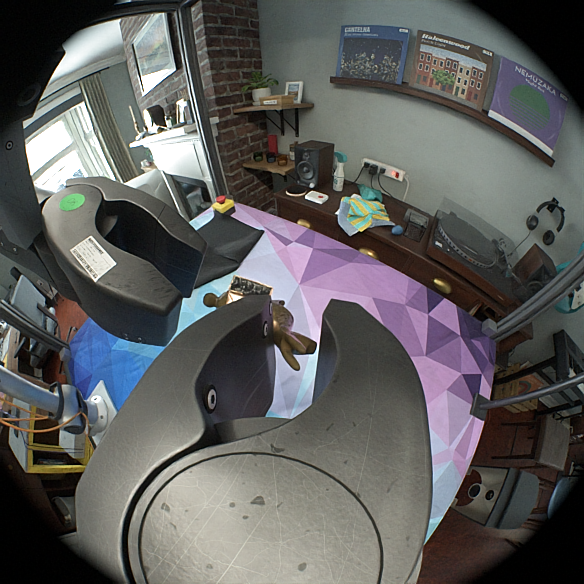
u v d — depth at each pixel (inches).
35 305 25.86
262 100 25.33
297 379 15.18
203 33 11.59
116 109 45.55
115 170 66.46
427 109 18.15
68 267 2.01
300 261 22.39
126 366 15.17
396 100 20.09
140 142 37.04
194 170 43.80
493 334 15.03
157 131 30.12
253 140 39.00
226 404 2.27
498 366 30.48
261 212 28.52
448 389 13.41
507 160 14.36
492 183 19.08
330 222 31.78
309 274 21.28
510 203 18.40
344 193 34.31
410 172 29.25
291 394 14.49
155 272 3.36
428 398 13.28
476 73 7.58
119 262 2.79
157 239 4.23
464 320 17.24
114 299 2.63
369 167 32.99
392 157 29.33
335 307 3.32
